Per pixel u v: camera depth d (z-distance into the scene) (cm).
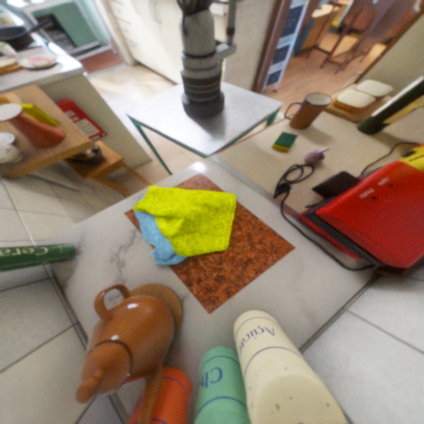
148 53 192.2
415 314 20.7
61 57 71.8
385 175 27.6
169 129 49.4
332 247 31.8
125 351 16.8
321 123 47.8
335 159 41.6
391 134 45.0
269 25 121.0
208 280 29.7
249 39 123.3
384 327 21.4
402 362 17.4
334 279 29.2
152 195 35.9
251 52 134.4
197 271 30.4
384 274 28.2
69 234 34.5
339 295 28.1
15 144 47.5
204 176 40.2
